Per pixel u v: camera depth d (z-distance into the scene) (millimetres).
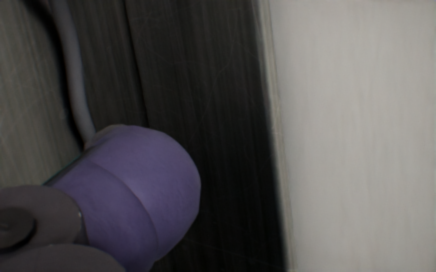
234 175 375
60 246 58
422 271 380
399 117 345
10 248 69
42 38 316
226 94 354
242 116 356
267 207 375
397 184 362
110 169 77
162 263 415
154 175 77
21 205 73
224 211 389
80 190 75
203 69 352
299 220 399
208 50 346
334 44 342
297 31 347
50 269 57
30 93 314
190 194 80
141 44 361
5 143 307
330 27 339
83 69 330
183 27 346
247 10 328
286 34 350
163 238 78
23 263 57
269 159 361
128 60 365
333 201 383
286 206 378
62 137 334
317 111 362
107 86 355
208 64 350
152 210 76
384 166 361
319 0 335
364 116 353
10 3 299
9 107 306
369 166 364
